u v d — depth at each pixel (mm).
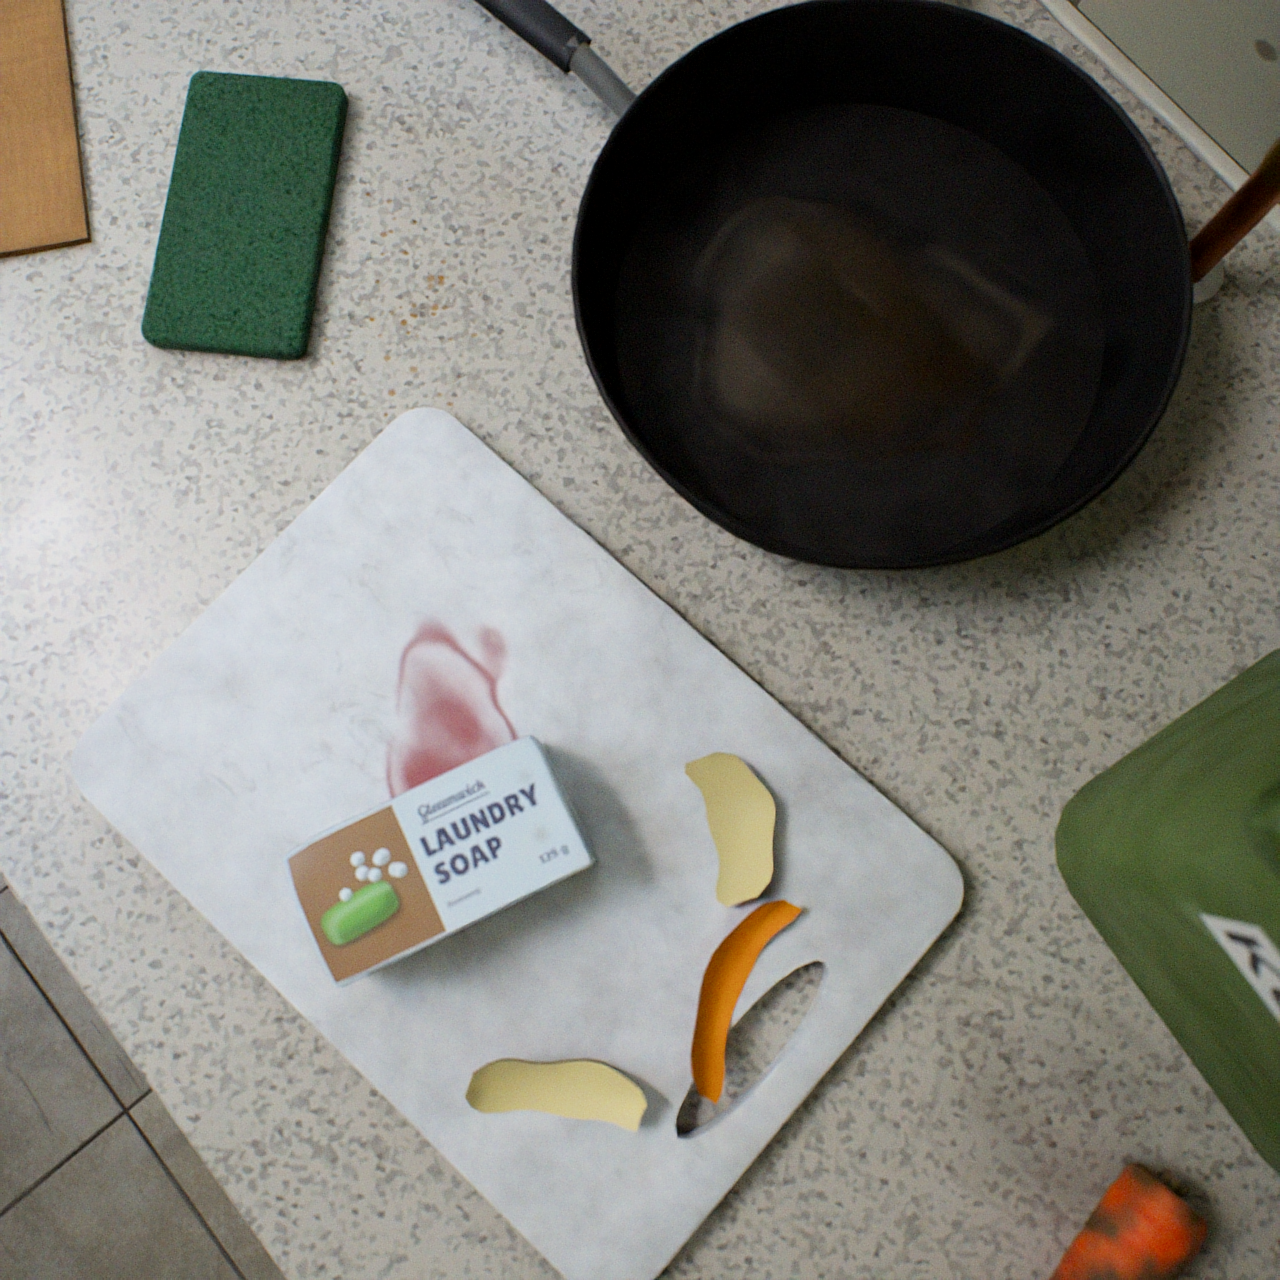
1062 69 429
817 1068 398
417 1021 402
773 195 469
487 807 379
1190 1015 371
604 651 427
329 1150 404
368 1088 408
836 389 452
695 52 429
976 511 443
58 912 421
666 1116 396
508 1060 390
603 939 407
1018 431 449
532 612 430
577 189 475
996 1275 396
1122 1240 373
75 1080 1262
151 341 455
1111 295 452
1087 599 441
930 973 415
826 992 403
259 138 470
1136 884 343
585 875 411
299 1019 413
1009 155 471
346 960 370
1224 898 286
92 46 489
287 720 422
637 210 460
